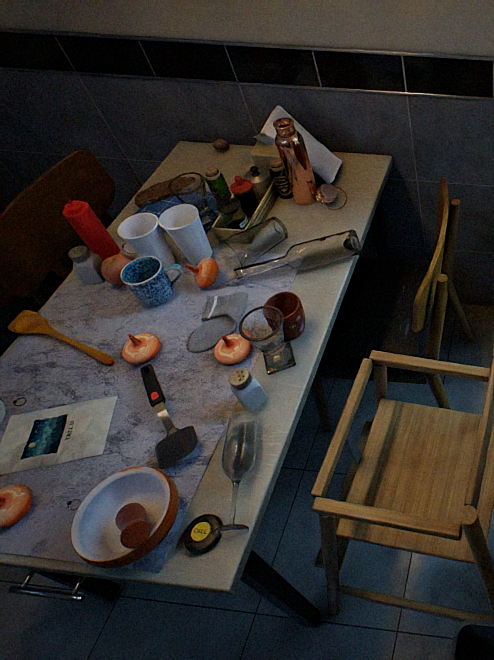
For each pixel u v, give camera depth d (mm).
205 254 1406
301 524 1680
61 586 1562
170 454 1046
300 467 1799
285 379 1190
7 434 1096
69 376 1188
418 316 1327
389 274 1767
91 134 1805
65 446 1078
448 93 1557
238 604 1536
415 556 1622
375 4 1401
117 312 1305
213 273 1330
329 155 1637
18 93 1714
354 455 1248
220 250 1445
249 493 1026
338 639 1483
